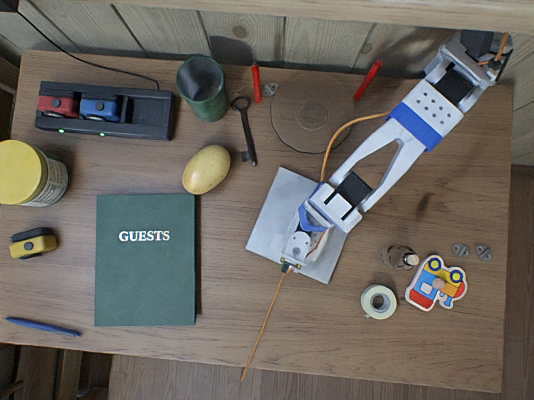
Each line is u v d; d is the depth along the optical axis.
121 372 1.354
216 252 0.629
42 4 0.558
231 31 0.586
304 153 0.637
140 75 0.655
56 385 1.169
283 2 0.174
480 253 0.614
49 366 0.988
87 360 1.360
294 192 0.620
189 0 0.179
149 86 0.654
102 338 0.623
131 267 0.611
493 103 0.635
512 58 0.591
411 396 1.321
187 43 0.639
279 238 0.600
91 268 0.632
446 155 0.631
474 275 0.615
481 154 0.629
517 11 0.166
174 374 1.348
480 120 0.634
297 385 1.334
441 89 0.340
